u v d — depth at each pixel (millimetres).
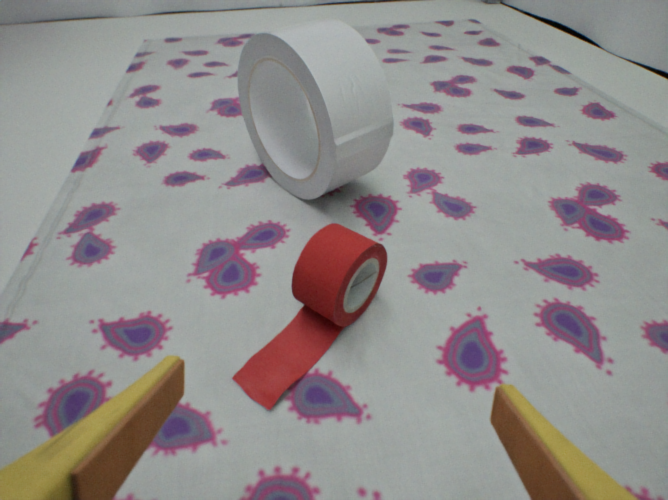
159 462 165
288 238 268
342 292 189
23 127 399
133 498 155
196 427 175
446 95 442
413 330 212
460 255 254
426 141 365
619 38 534
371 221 280
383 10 743
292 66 236
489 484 157
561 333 209
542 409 179
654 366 194
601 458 164
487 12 724
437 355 201
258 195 305
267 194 306
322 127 240
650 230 270
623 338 206
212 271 246
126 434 75
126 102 440
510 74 489
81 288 237
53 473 59
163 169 335
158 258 255
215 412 180
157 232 274
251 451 168
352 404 182
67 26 691
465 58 534
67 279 242
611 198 297
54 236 272
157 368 94
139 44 604
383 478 159
